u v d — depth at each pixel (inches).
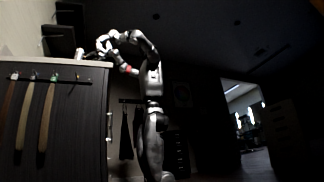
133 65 125.66
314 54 140.01
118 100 107.38
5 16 15.89
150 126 26.79
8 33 17.91
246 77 189.52
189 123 122.17
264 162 80.92
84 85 20.83
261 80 206.57
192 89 139.41
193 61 149.97
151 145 25.44
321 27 96.56
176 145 89.36
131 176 87.79
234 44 127.05
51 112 17.25
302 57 150.77
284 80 187.05
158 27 103.31
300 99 161.05
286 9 84.42
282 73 190.40
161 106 118.48
